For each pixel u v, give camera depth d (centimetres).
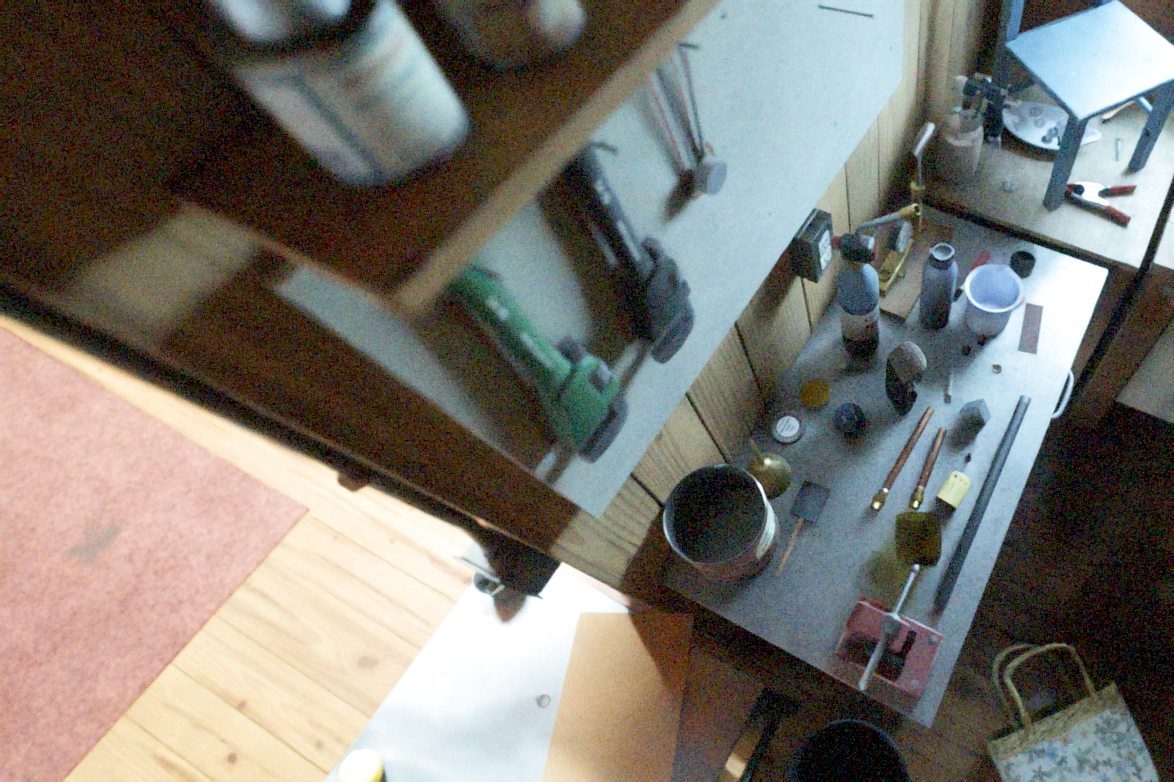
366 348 45.3
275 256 41.2
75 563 200.9
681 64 63.8
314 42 29.3
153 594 196.3
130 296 35.5
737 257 89.2
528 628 118.9
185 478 213.7
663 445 97.8
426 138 33.9
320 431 48.1
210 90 35.3
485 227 34.5
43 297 32.5
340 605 194.9
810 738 149.4
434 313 49.2
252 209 33.9
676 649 116.4
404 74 31.8
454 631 118.8
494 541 77.7
